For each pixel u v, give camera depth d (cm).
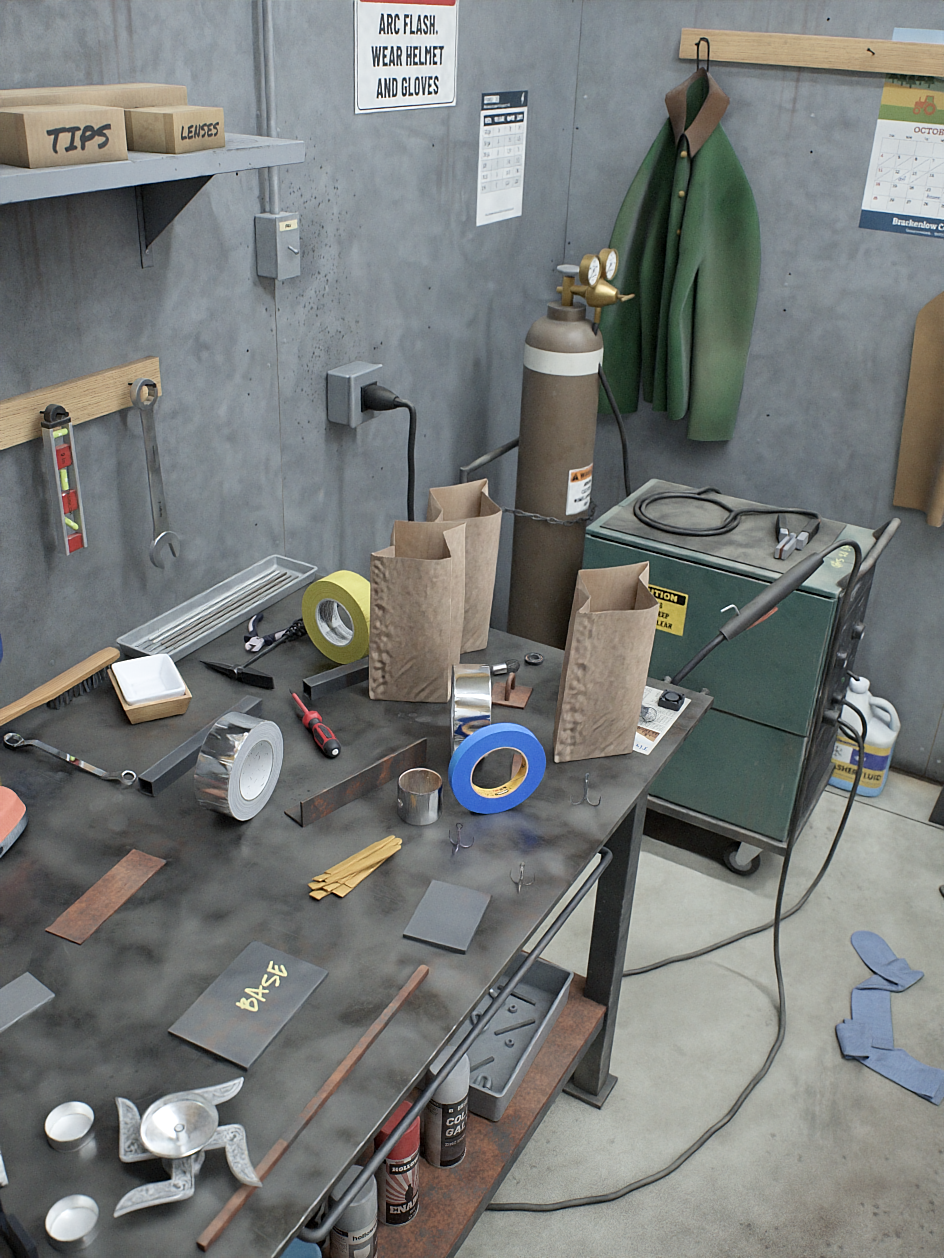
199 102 180.3
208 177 167.4
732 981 244.9
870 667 308.2
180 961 127.4
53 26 153.8
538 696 179.6
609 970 200.9
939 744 306.8
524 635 287.2
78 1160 104.9
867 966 250.2
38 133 131.7
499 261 276.7
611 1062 224.7
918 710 306.0
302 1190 103.3
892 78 250.0
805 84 259.5
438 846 146.7
